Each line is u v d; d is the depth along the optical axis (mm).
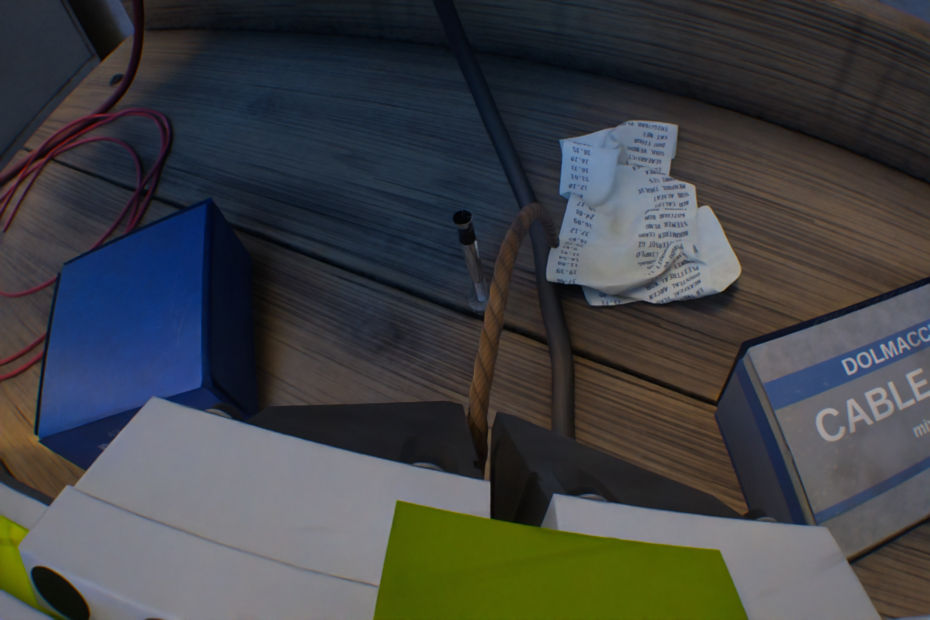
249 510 54
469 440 97
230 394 205
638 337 223
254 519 53
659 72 283
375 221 272
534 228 244
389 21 337
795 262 229
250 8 376
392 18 334
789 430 149
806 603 57
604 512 68
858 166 251
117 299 218
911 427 141
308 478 61
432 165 286
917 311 160
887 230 230
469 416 126
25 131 497
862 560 164
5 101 458
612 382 215
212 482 56
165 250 227
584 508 68
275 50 373
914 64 197
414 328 239
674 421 204
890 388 149
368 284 254
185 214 236
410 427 97
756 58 246
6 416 248
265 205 290
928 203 234
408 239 264
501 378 223
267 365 240
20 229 330
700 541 66
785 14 218
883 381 150
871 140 243
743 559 64
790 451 148
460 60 244
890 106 222
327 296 254
